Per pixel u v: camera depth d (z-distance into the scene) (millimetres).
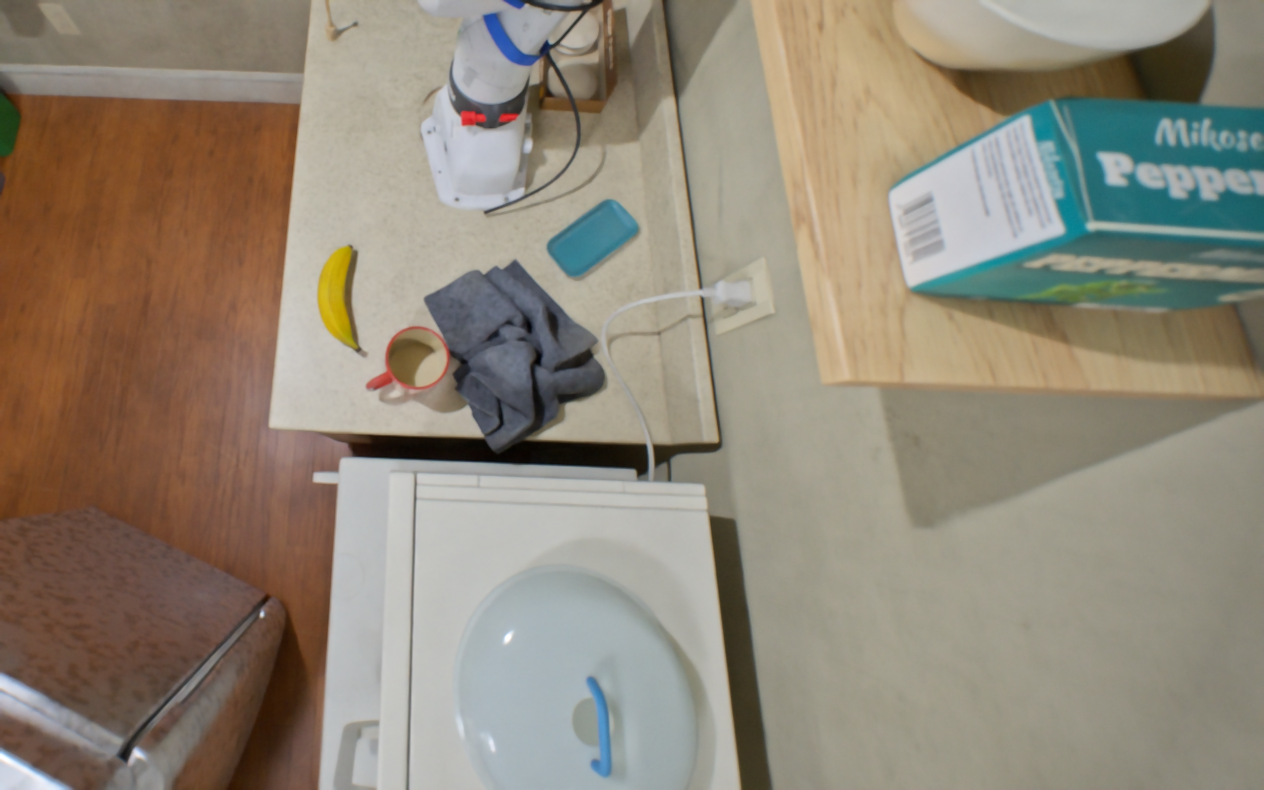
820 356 289
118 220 1866
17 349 1737
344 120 938
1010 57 276
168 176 1914
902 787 454
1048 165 224
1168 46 312
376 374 813
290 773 1419
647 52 907
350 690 749
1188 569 297
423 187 902
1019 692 373
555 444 1155
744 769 652
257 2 1586
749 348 672
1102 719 330
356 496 821
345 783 555
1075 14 306
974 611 404
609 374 814
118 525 1507
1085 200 213
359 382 810
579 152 921
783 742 591
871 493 494
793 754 576
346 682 752
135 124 1974
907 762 451
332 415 796
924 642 440
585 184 904
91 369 1720
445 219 885
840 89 319
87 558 1200
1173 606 302
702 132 796
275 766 1423
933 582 435
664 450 873
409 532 567
